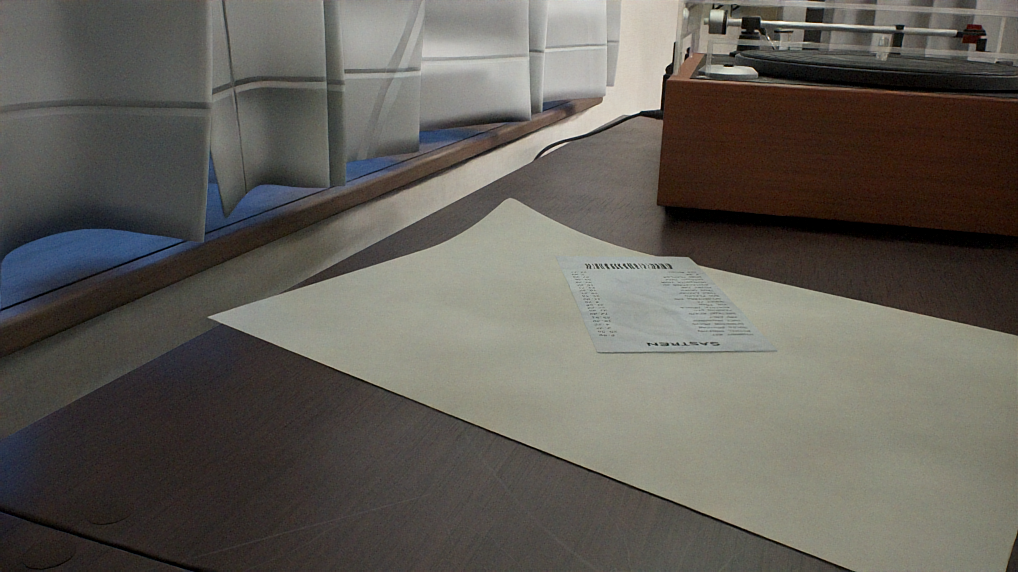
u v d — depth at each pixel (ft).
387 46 1.806
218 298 1.448
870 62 1.775
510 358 1.058
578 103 3.334
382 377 0.995
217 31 1.265
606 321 1.184
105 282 1.149
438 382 0.986
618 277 1.374
